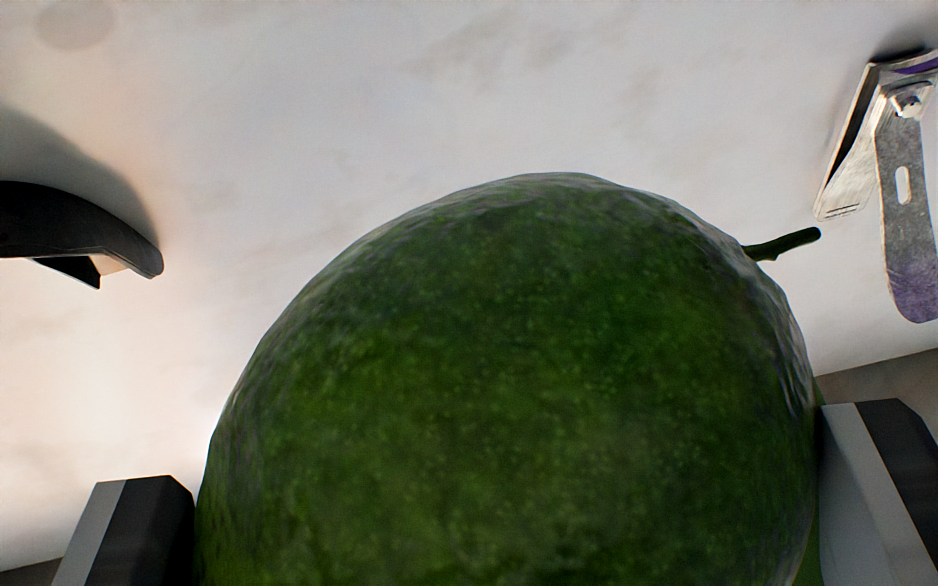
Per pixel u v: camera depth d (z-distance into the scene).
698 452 0.129
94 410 0.388
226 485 0.139
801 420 0.141
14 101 0.285
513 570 0.124
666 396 0.129
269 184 0.329
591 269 0.134
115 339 0.363
